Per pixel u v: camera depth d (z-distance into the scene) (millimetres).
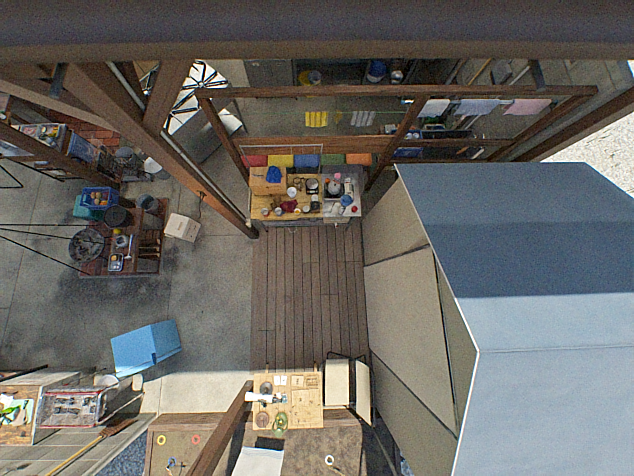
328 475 2403
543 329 992
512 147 2252
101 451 2044
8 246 3108
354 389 2767
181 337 2883
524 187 1602
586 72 1672
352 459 2438
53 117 3300
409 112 1801
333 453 2445
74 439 2212
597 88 1596
